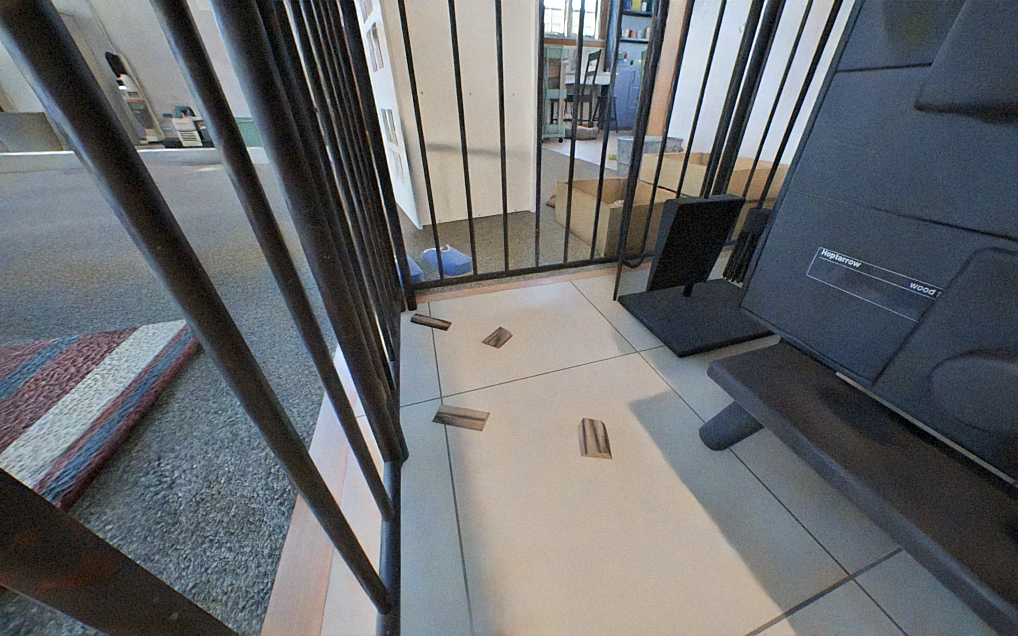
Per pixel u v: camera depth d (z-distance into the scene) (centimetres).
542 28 45.6
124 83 233.9
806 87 44.6
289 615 24.8
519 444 36.8
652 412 40.8
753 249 55.2
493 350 50.9
